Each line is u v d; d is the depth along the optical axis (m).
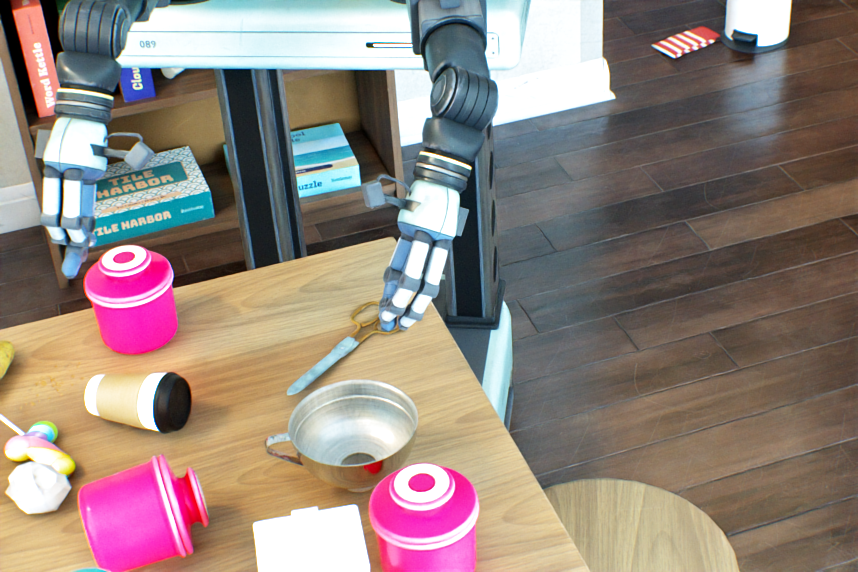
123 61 1.953
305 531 1.266
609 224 3.177
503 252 3.113
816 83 3.646
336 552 1.242
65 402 1.592
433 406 1.546
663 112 3.574
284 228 2.416
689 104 3.599
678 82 3.698
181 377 1.526
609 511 1.818
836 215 3.148
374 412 1.474
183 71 3.046
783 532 2.384
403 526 1.274
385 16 1.863
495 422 1.518
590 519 1.809
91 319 1.718
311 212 3.234
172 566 1.377
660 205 3.227
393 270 1.564
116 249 1.635
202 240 3.181
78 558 1.394
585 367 2.773
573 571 1.338
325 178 3.212
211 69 3.046
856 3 4.012
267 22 1.888
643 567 1.739
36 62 2.850
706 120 3.528
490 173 2.354
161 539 1.329
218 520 1.424
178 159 3.259
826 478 2.482
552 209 3.242
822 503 2.433
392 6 1.871
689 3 4.082
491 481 1.445
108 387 1.527
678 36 3.886
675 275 3.002
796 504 2.435
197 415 1.559
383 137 3.252
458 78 1.507
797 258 3.024
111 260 1.617
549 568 1.343
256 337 1.667
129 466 1.498
